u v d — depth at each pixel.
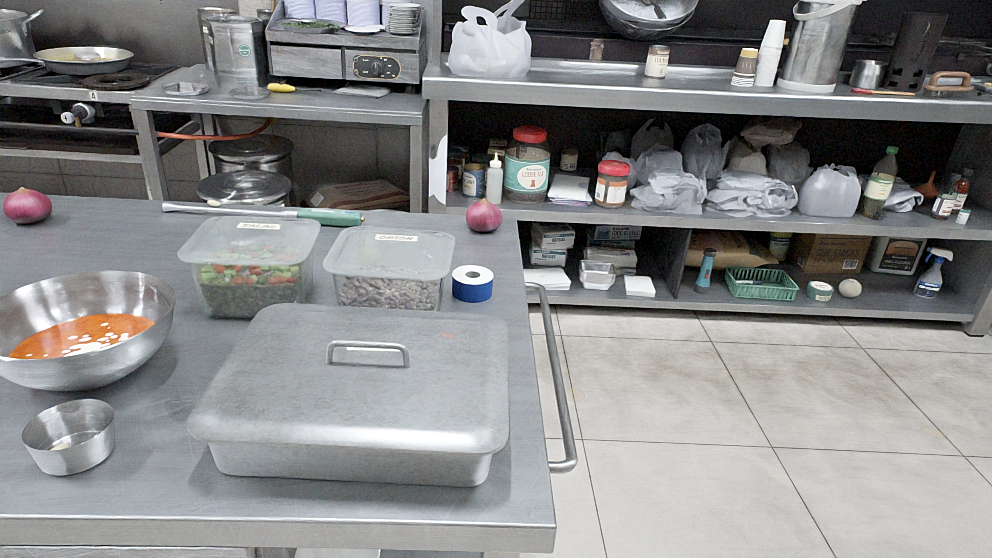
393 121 2.277
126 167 3.010
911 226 2.561
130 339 0.755
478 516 0.662
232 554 0.670
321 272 1.102
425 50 2.715
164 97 2.236
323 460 0.675
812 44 2.249
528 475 0.716
